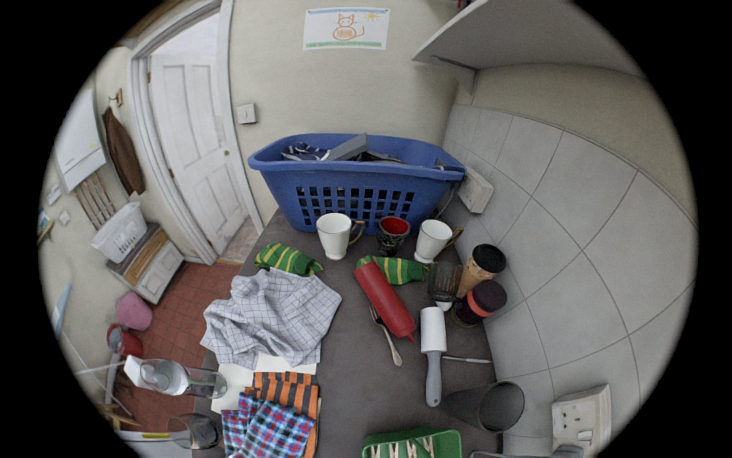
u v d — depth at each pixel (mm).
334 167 359
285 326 339
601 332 91
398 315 328
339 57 425
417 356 316
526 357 211
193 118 821
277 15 238
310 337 315
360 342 336
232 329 281
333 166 357
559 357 144
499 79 271
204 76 698
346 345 329
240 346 257
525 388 177
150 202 833
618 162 78
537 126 214
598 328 98
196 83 667
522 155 273
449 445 136
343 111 594
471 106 424
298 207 479
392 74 478
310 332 323
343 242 446
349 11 267
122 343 391
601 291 111
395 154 671
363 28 331
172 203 889
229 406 180
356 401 241
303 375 268
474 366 291
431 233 506
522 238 290
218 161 1303
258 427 146
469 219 497
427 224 482
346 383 268
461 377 275
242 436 127
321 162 352
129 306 712
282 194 439
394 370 293
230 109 517
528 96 210
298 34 330
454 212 592
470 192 435
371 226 548
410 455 143
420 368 296
